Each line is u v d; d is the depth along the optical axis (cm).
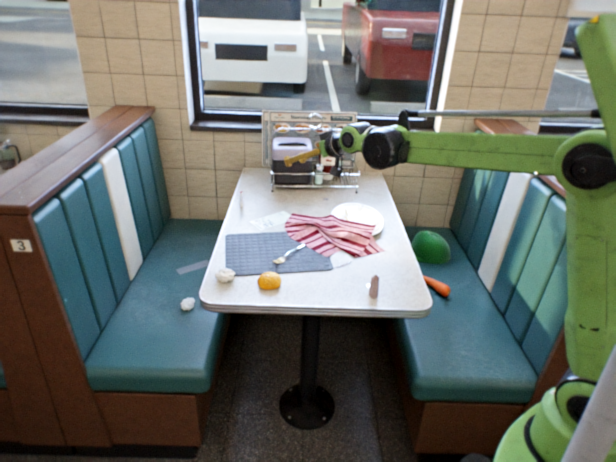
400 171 234.5
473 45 205.9
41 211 127.3
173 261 204.4
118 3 199.0
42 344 139.5
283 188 209.2
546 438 99.2
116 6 199.5
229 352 219.1
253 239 165.6
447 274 202.8
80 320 145.6
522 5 198.2
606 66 50.3
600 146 77.0
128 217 185.1
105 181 165.2
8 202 119.1
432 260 209.4
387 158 110.0
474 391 148.5
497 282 182.4
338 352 221.6
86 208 150.9
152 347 156.1
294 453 173.0
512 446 104.0
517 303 165.7
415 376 149.9
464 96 216.5
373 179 222.9
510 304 170.9
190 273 196.5
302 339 173.5
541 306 150.4
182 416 155.9
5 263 125.8
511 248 173.6
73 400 150.9
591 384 90.4
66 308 137.7
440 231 238.8
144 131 206.5
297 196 201.8
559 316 140.3
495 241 187.2
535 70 210.8
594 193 80.0
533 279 156.5
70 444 161.3
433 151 107.4
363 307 133.2
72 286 141.2
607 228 81.1
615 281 83.8
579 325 88.8
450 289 192.6
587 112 87.3
